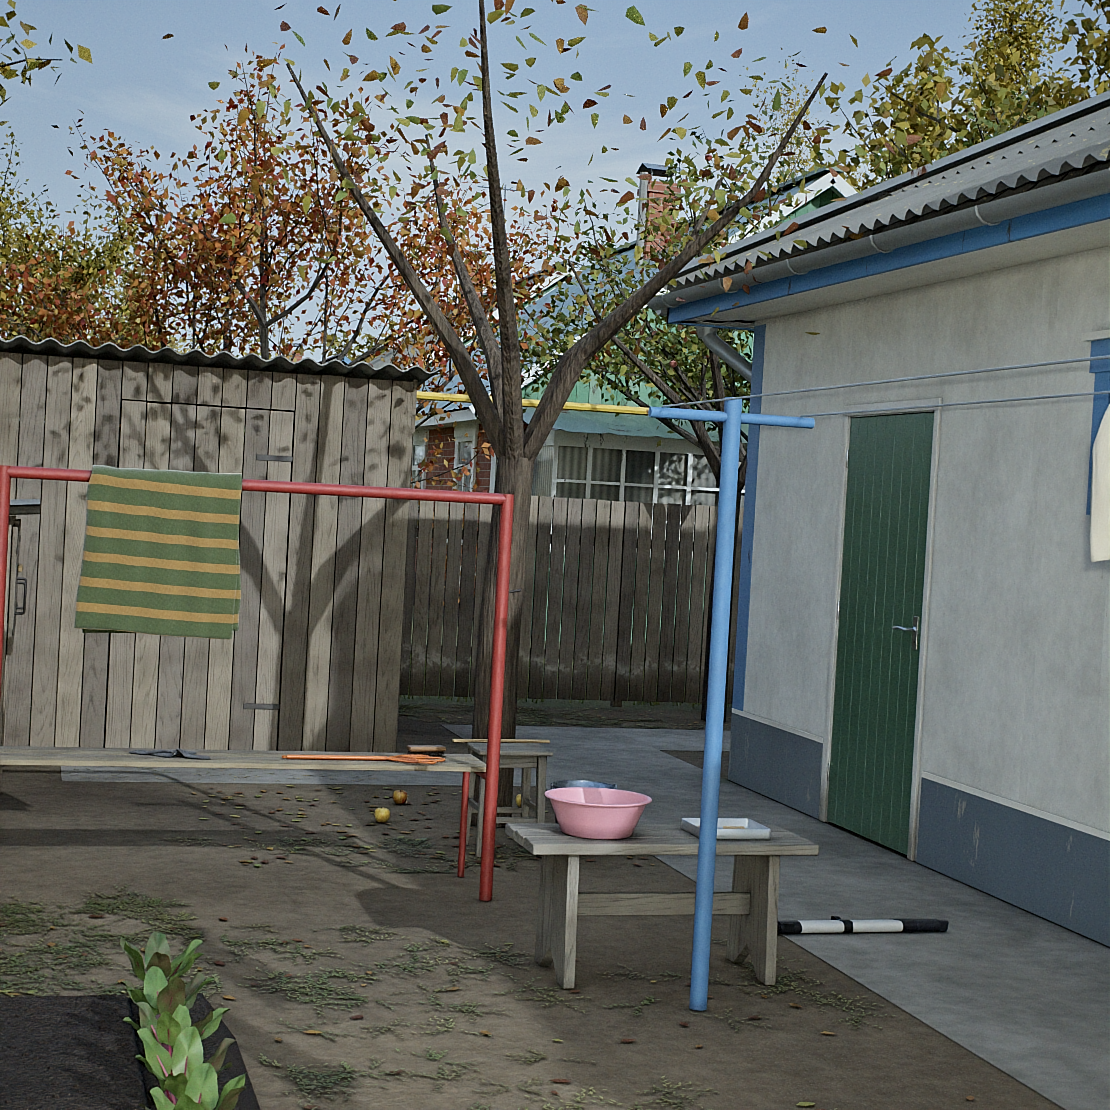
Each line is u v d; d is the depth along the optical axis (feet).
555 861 19.295
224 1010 13.788
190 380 33.188
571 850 18.760
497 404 28.403
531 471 27.929
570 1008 18.127
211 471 33.349
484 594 27.982
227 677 33.574
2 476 20.996
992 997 19.414
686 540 45.942
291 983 18.385
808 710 30.971
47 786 29.403
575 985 19.008
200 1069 12.160
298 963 19.270
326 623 34.023
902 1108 15.600
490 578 27.879
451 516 44.303
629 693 45.699
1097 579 22.763
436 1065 16.067
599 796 19.917
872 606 28.819
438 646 44.345
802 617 31.391
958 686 26.028
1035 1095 16.165
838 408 30.374
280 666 33.832
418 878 23.905
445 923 21.457
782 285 29.576
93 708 32.958
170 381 33.088
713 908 19.789
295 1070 15.710
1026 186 32.810
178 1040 12.938
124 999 15.996
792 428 32.188
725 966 20.159
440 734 38.615
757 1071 16.412
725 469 18.130
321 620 33.995
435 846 26.053
